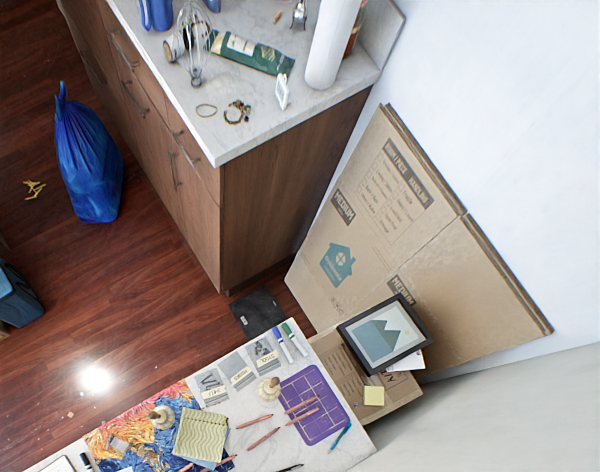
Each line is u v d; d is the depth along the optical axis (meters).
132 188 1.766
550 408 0.551
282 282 1.708
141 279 1.707
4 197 1.757
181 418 0.805
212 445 0.816
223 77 0.806
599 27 0.498
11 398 1.633
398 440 0.832
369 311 1.002
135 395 1.637
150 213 1.750
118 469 0.828
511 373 0.834
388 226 0.996
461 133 0.736
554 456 0.426
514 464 0.458
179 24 0.824
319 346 1.012
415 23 0.705
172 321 1.682
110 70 1.245
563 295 0.725
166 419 0.799
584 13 0.503
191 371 1.652
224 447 0.836
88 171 1.458
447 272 0.906
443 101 0.735
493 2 0.584
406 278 1.034
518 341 0.833
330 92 0.803
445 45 0.678
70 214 1.747
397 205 0.935
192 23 0.821
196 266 1.717
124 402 1.633
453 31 0.655
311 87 0.804
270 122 0.793
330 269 1.336
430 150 0.816
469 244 0.819
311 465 0.832
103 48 1.178
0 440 1.609
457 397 0.897
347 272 1.257
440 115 0.755
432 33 0.687
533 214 0.696
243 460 0.833
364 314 1.000
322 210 1.207
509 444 0.516
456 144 0.757
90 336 1.671
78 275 1.708
